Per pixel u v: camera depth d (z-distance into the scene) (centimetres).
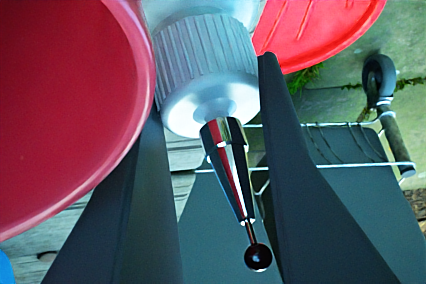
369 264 14.2
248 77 18.2
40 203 15.5
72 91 15.6
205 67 18.0
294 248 14.7
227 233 158.7
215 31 18.5
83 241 15.8
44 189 15.5
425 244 171.5
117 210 16.1
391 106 203.3
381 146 181.3
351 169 174.6
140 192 16.8
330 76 188.3
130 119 13.8
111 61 14.4
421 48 187.7
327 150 175.6
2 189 15.9
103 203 16.2
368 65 185.9
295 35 104.6
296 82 184.6
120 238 15.7
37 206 15.5
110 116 14.5
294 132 16.3
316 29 104.6
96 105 14.9
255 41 103.8
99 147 14.7
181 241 155.5
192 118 18.8
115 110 14.3
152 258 17.0
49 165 15.6
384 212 171.5
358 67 188.0
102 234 15.8
